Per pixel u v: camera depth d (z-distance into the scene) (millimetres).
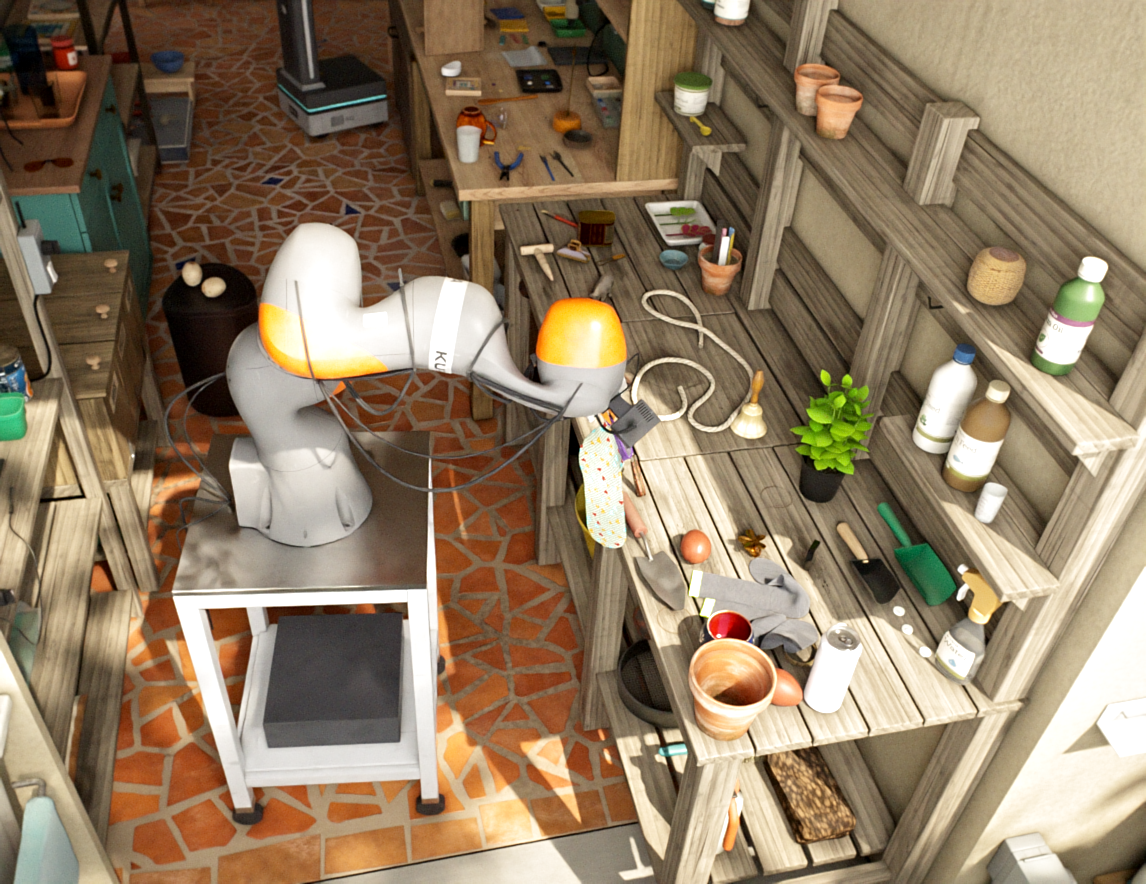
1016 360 1541
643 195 3295
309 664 2498
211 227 4608
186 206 4733
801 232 2548
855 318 2299
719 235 2697
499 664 2925
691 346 2602
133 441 2897
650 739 2478
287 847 2489
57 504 2639
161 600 3027
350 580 2004
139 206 4023
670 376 2504
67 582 2451
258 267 4388
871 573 2044
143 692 2790
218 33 6311
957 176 1861
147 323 4044
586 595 2803
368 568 2029
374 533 2100
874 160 2024
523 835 2547
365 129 5437
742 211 2837
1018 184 1700
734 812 2102
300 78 5149
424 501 2177
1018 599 1686
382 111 5402
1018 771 1910
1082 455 1479
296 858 2470
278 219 4695
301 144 5263
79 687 2649
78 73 3500
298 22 4965
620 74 3830
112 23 6330
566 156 3309
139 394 3054
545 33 4109
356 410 3723
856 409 2026
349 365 1482
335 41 6322
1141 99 1457
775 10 2507
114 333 2771
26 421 2267
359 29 6489
